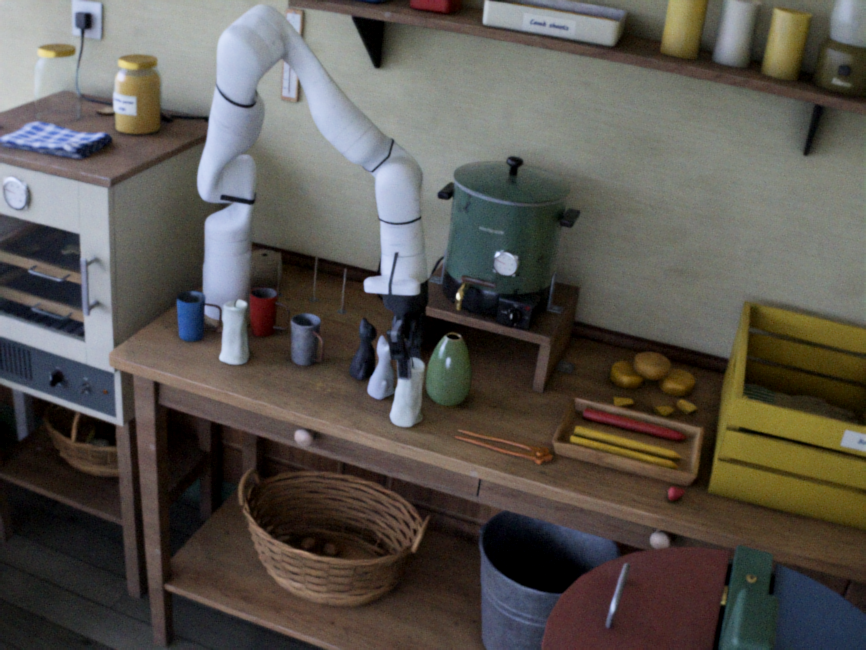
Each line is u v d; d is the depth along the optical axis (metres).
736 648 0.998
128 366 1.875
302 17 2.077
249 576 2.218
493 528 2.092
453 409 1.843
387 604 2.187
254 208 2.310
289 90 2.153
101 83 2.319
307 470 2.565
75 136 2.016
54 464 2.440
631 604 1.157
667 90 1.892
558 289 2.045
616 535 1.710
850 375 1.923
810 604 1.178
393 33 2.032
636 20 1.859
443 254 2.193
